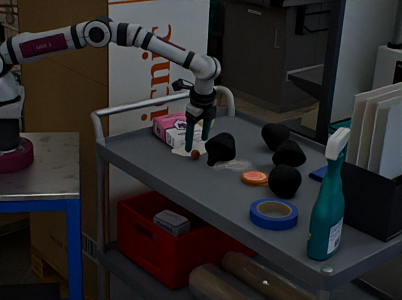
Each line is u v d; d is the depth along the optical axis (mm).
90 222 2342
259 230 1525
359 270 1394
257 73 4910
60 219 2522
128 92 2109
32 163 1875
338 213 1395
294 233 1520
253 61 4914
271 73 4802
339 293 1932
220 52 5283
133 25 1666
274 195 1693
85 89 2165
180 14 2141
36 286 2207
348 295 1925
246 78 5011
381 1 2431
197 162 1859
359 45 2433
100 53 2048
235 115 2221
